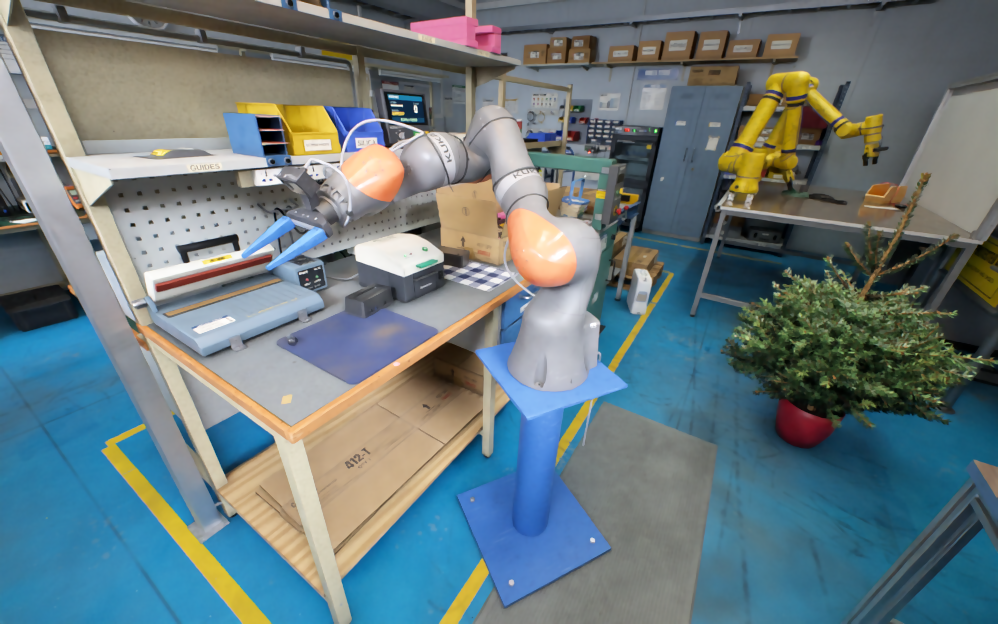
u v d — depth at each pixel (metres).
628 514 1.523
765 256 4.608
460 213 1.560
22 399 1.981
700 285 2.975
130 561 1.304
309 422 0.760
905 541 1.467
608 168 1.987
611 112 5.434
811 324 1.562
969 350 2.757
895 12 3.752
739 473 1.725
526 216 0.918
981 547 1.457
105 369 2.225
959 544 0.856
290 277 1.224
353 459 1.491
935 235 2.174
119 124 0.971
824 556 1.405
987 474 0.795
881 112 4.048
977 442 1.953
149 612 1.176
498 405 1.821
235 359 0.935
